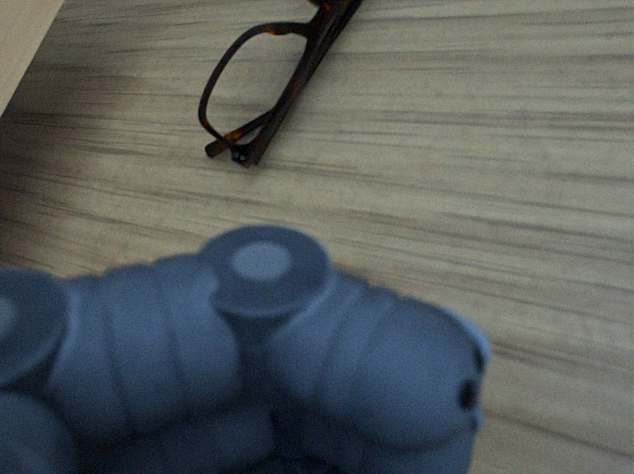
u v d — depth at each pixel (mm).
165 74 287
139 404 65
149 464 82
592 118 172
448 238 179
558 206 166
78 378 62
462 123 193
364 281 76
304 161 220
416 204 189
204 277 71
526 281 163
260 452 89
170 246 238
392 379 63
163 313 67
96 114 304
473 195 181
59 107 325
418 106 204
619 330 147
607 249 155
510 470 146
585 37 183
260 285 71
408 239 186
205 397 69
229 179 236
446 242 179
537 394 150
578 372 147
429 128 199
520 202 173
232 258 76
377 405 63
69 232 275
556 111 178
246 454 88
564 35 187
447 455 79
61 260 270
